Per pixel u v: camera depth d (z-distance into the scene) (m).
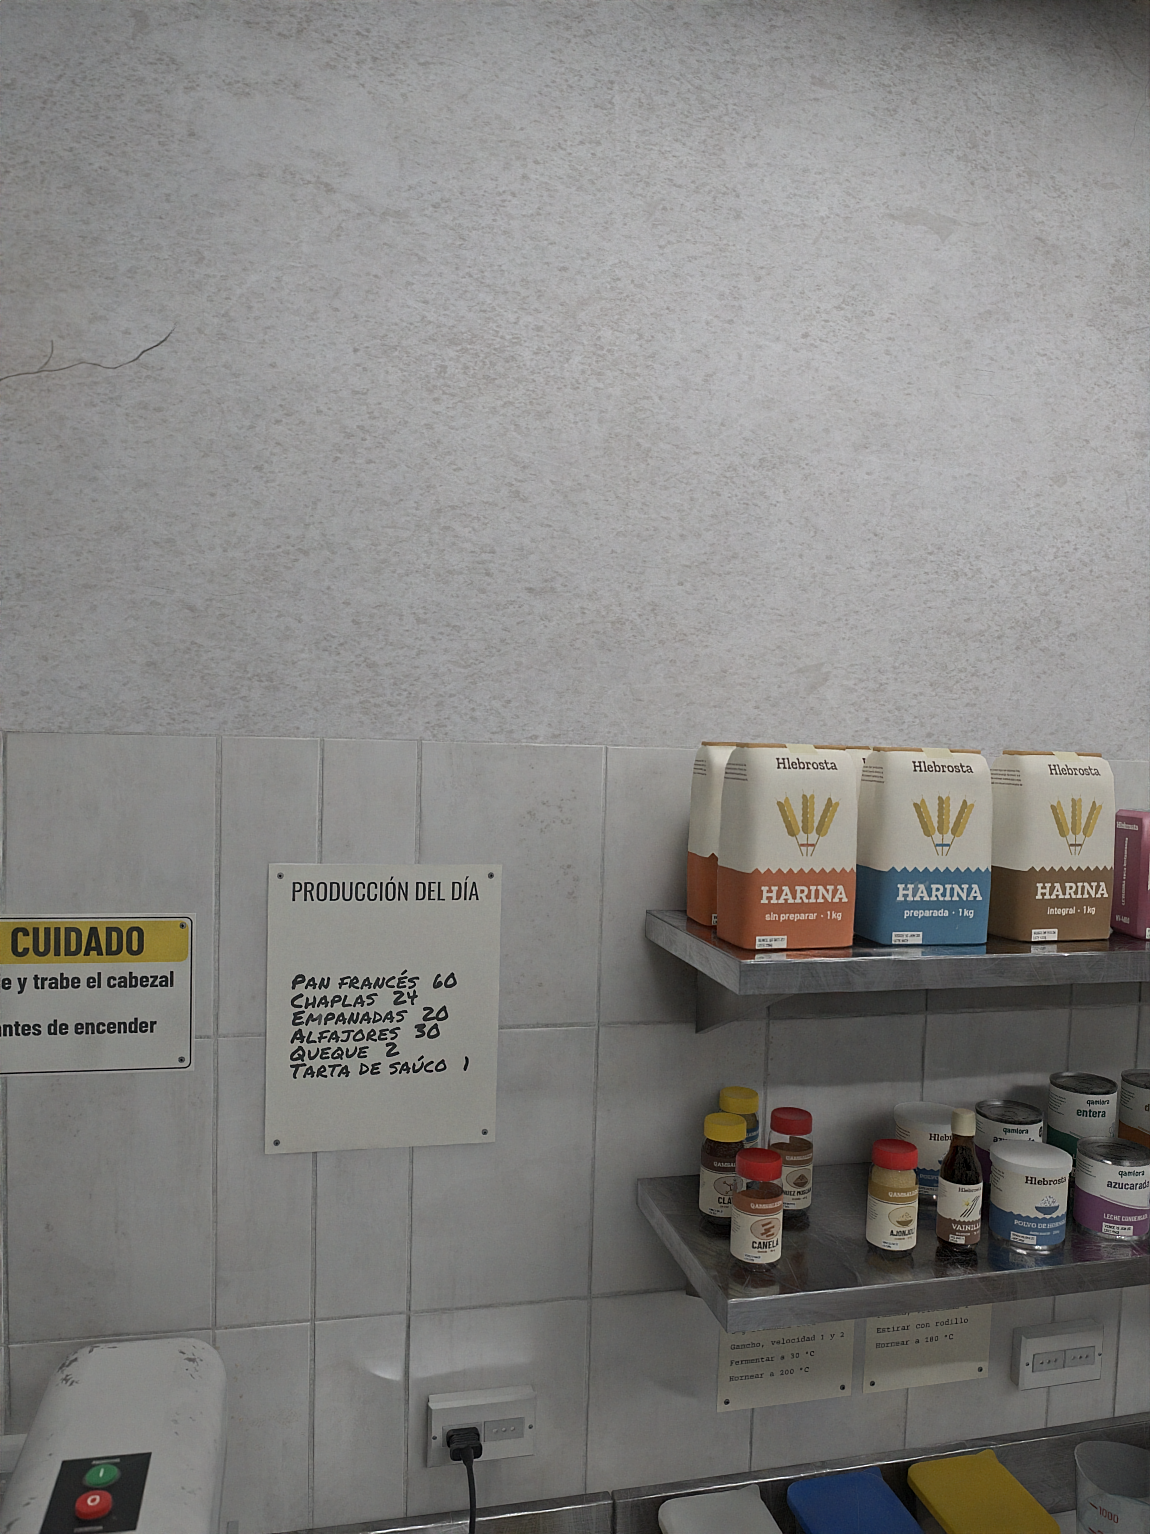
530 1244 1.222
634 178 1.201
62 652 1.089
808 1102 1.293
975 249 1.300
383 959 1.169
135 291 1.089
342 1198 1.172
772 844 1.008
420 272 1.153
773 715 1.265
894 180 1.272
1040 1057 1.363
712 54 1.215
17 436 1.071
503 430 1.180
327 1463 1.181
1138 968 1.060
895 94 1.268
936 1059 1.329
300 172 1.120
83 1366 0.919
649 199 1.206
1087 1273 1.062
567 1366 1.238
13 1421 1.105
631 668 1.224
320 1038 1.157
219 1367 0.960
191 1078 1.131
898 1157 1.053
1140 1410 1.424
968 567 1.315
